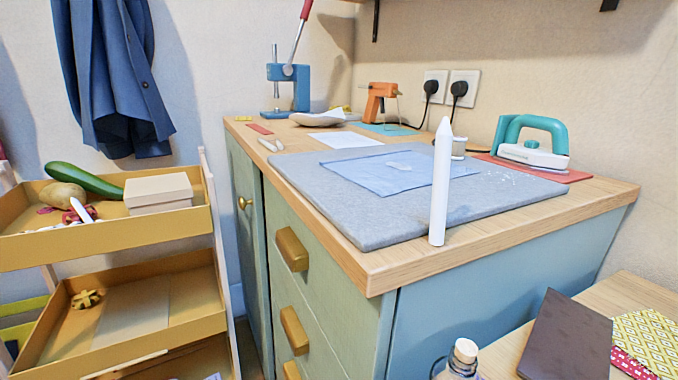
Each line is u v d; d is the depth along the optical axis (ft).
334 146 1.991
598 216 1.346
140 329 2.454
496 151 1.752
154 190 2.176
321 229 0.983
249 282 3.323
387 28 3.055
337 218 0.921
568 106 1.718
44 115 2.598
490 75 2.120
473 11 2.166
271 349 2.720
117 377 3.046
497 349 1.060
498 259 1.047
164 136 2.721
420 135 2.479
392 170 1.372
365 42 3.442
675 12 1.304
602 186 1.403
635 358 1.019
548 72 1.785
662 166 1.409
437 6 2.449
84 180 2.371
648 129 1.434
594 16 1.554
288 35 3.288
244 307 4.292
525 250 1.122
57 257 1.735
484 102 2.193
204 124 3.219
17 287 2.964
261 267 2.342
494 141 1.727
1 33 2.313
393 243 0.847
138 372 3.104
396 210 0.986
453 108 2.350
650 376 0.966
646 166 1.459
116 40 2.279
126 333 2.413
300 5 3.234
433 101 2.601
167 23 2.762
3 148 2.393
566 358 0.973
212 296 2.842
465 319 1.097
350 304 1.032
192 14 2.824
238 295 4.168
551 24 1.735
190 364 3.207
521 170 1.551
